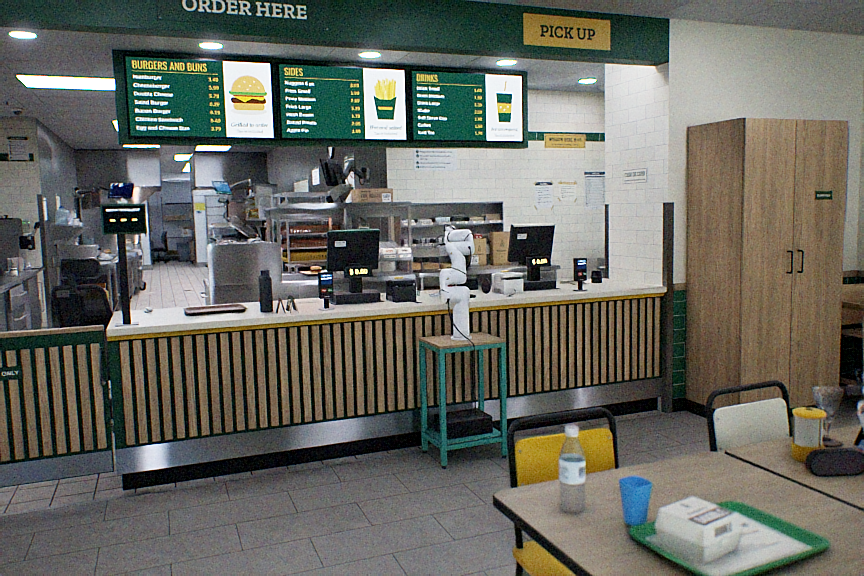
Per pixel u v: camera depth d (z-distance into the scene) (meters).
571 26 4.557
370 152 7.589
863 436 2.171
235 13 3.813
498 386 4.646
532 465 2.194
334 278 6.253
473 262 7.052
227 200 13.757
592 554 1.517
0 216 8.683
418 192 7.238
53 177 9.960
